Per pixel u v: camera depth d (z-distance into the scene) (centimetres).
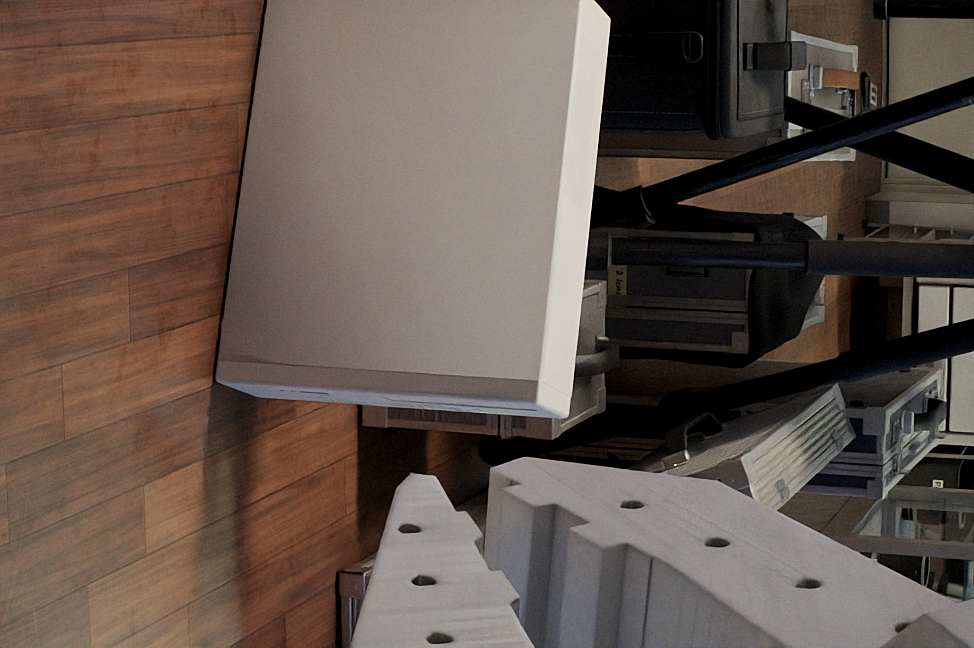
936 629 13.5
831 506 424.7
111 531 195.2
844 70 289.3
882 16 247.1
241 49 215.1
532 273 203.6
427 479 18.3
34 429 182.3
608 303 275.5
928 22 546.4
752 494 224.6
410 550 16.8
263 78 217.4
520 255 204.3
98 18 188.9
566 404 208.9
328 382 208.3
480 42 210.1
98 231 190.9
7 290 177.4
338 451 241.8
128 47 194.1
